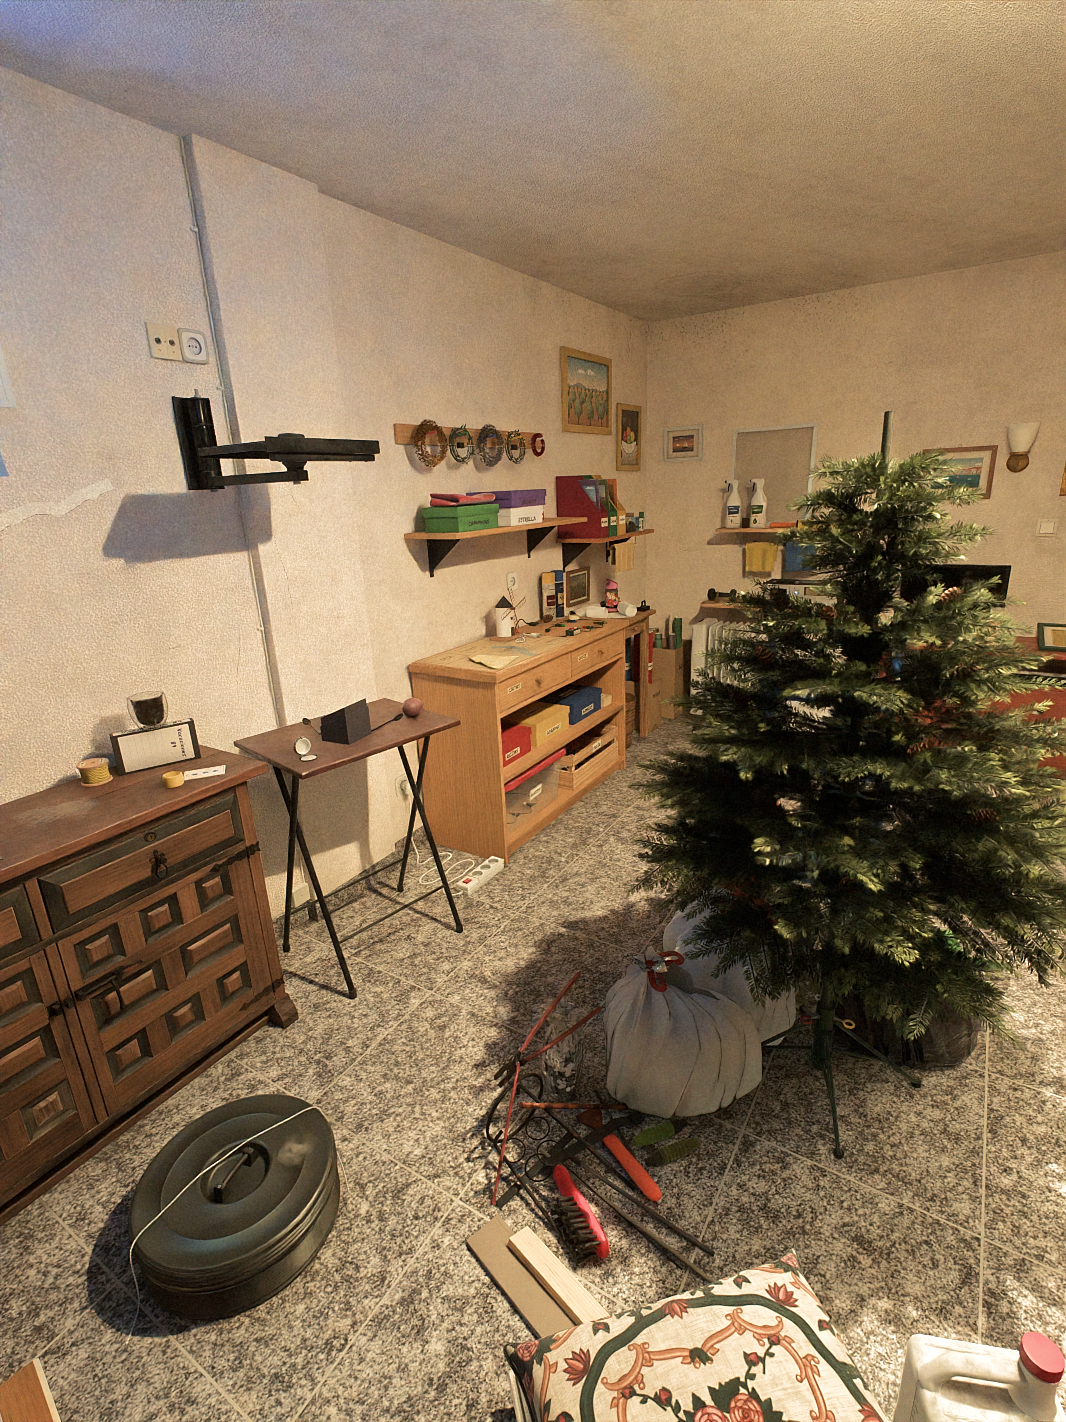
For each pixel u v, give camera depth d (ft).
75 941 4.824
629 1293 4.203
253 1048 6.210
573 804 10.653
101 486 5.631
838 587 4.968
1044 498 10.944
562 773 10.540
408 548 8.712
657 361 13.522
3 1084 4.580
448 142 6.090
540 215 7.831
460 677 8.499
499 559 10.367
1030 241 9.550
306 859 6.675
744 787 4.818
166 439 6.026
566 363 11.072
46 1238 4.675
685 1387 2.896
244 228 6.213
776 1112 5.351
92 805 5.181
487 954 7.317
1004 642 4.587
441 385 8.826
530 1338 4.004
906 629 3.921
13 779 5.386
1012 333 10.593
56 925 4.694
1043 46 5.087
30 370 5.129
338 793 8.063
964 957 4.208
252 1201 4.425
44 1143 4.827
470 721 8.668
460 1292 4.249
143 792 5.372
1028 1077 5.555
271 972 6.310
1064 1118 5.194
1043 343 10.436
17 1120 4.660
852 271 10.592
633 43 4.832
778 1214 4.613
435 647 9.400
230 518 6.628
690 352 13.151
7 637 5.229
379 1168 5.053
